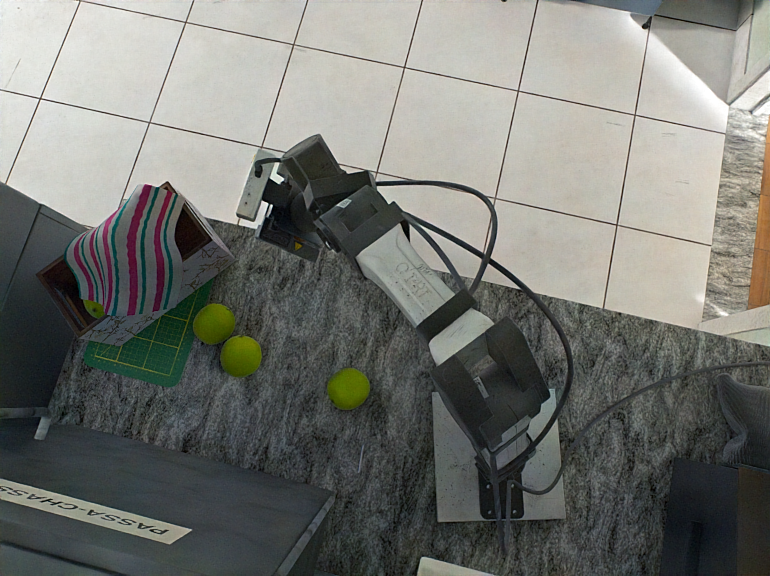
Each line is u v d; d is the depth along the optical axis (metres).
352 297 0.944
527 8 2.085
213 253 0.876
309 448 0.893
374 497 0.876
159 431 0.902
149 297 0.836
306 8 2.099
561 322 0.930
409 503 0.873
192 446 0.896
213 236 0.884
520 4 2.089
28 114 2.022
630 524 0.862
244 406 0.908
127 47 2.074
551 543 0.858
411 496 0.876
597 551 0.855
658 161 1.949
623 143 1.965
